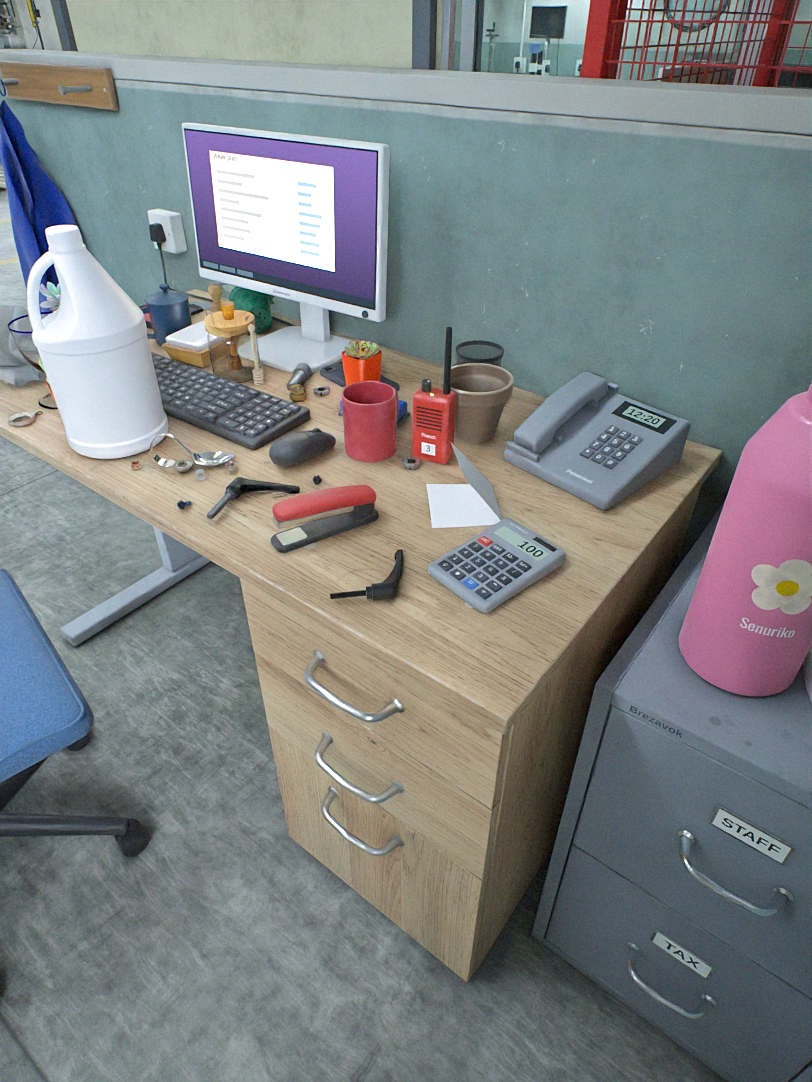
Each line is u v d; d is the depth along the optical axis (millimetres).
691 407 1080
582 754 865
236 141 1194
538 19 4403
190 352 1291
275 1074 1029
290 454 1005
